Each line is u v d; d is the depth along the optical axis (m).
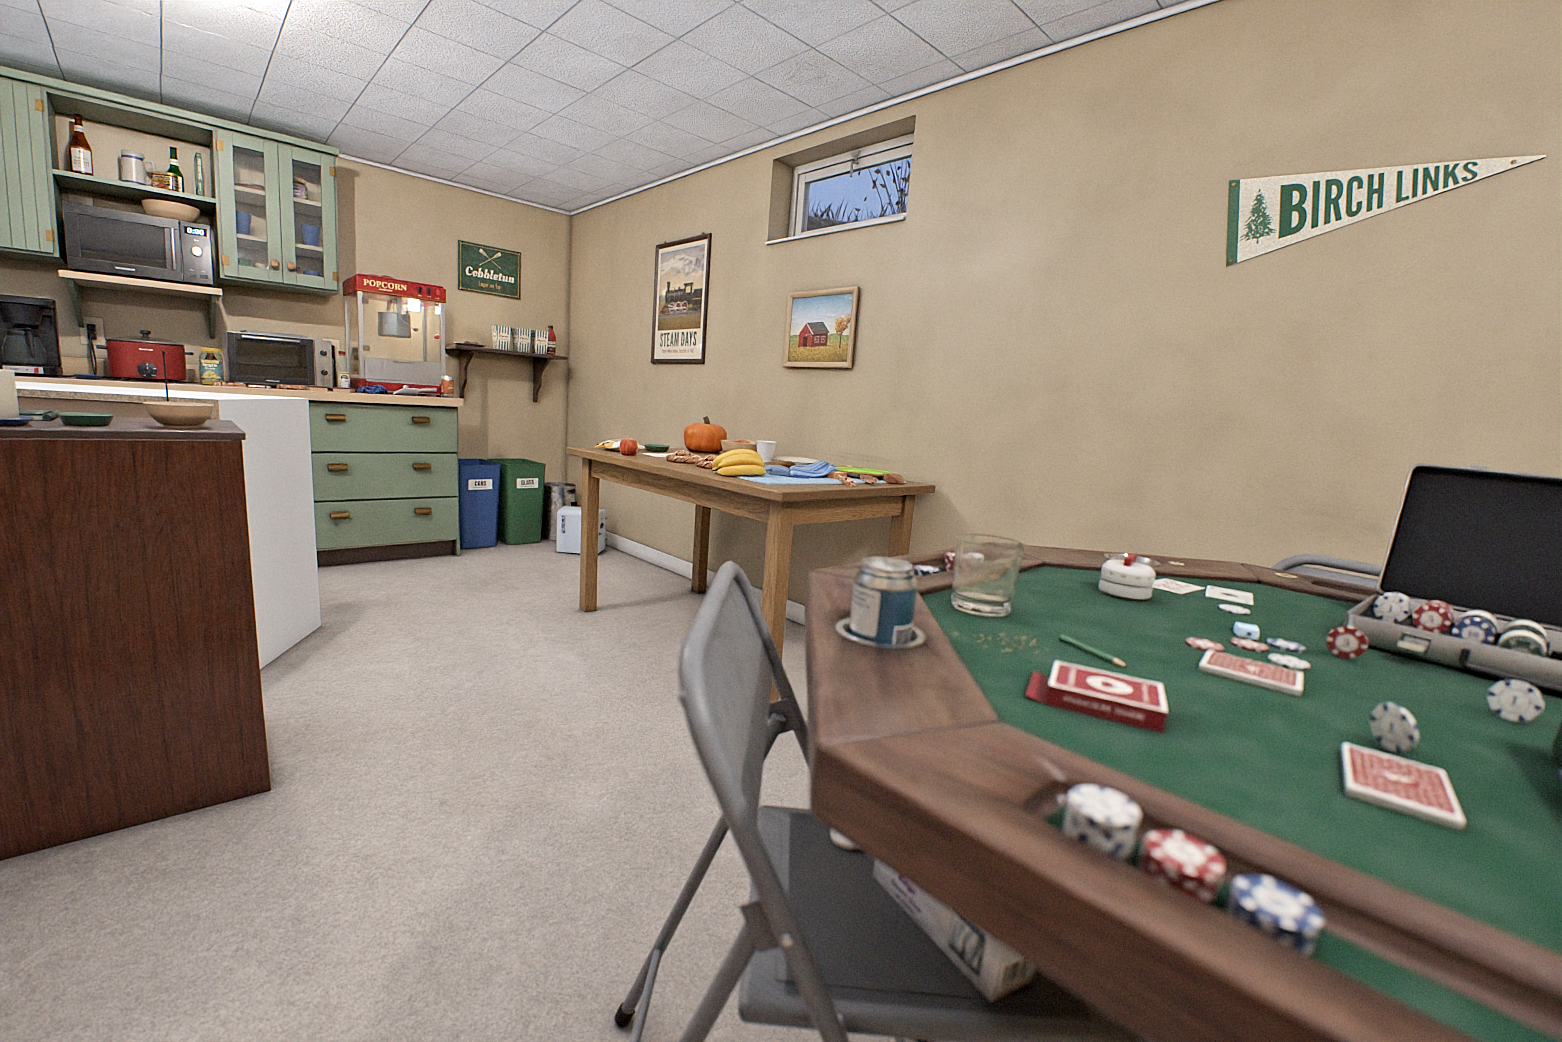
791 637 2.910
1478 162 1.400
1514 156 1.362
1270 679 0.656
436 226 3.942
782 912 0.539
